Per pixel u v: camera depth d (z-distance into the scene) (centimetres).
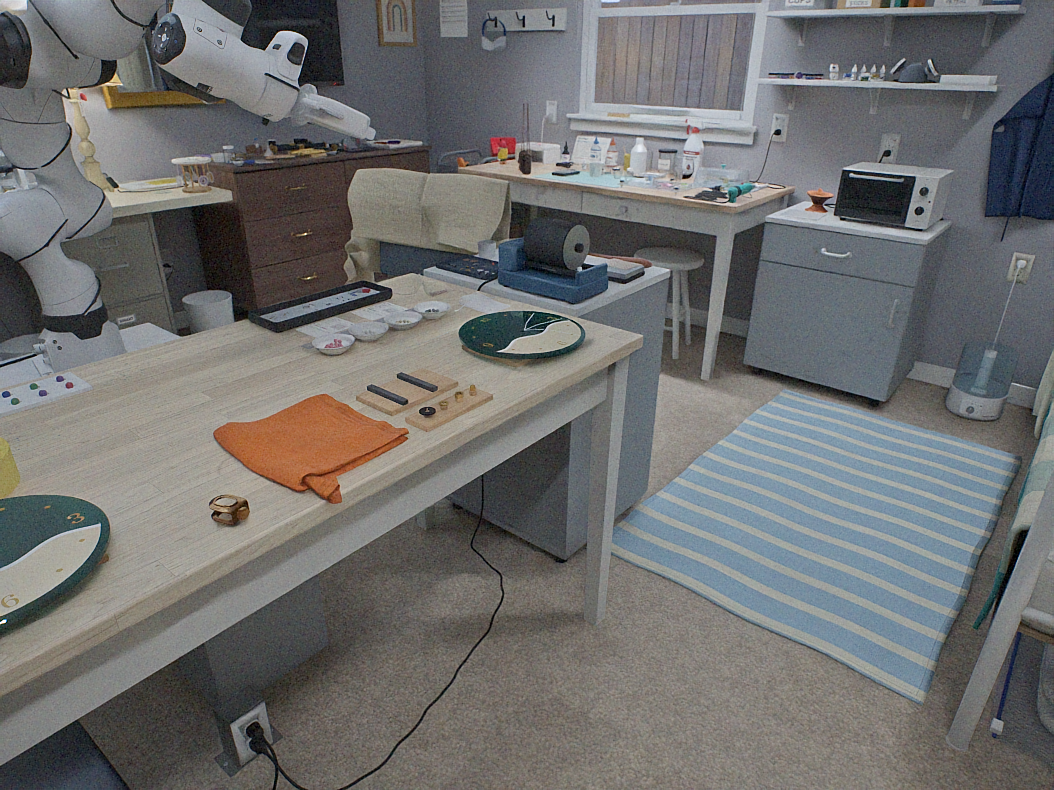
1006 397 271.9
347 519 98.1
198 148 341.5
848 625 174.6
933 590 186.4
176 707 151.3
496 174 341.1
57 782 124.7
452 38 411.6
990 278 281.1
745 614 177.7
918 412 282.2
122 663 77.4
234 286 344.7
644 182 303.4
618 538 205.3
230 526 84.4
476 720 149.2
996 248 276.5
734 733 147.0
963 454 251.2
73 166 137.5
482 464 119.3
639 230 375.3
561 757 141.5
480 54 402.7
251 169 314.4
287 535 85.8
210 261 351.8
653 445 255.9
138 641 78.1
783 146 314.5
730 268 349.8
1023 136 255.5
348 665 162.3
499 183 223.1
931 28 266.2
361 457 98.2
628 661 164.2
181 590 76.4
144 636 78.5
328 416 109.0
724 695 155.7
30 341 281.4
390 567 193.5
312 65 367.8
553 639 170.2
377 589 185.5
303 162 333.4
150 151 325.0
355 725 147.8
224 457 98.8
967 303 289.2
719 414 278.8
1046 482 141.8
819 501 223.6
